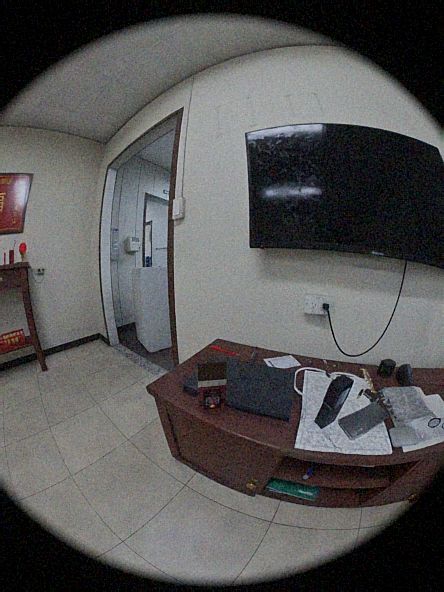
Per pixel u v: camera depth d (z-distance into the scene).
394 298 0.401
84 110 0.611
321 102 0.318
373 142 0.243
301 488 0.310
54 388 0.809
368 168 0.301
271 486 0.353
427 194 0.175
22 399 0.541
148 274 1.486
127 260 2.124
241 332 0.781
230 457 0.342
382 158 0.250
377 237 0.355
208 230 0.781
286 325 0.665
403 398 0.222
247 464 0.315
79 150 1.068
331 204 0.419
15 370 0.766
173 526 0.213
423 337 0.318
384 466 0.162
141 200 2.123
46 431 0.441
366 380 0.370
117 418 0.749
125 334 2.044
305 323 0.621
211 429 0.326
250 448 0.289
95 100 0.551
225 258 0.761
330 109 0.315
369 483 0.140
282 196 0.501
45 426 0.469
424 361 0.307
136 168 1.881
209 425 0.326
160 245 4.145
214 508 0.313
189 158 0.758
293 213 0.496
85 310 1.653
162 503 0.314
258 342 0.744
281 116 0.453
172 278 0.945
